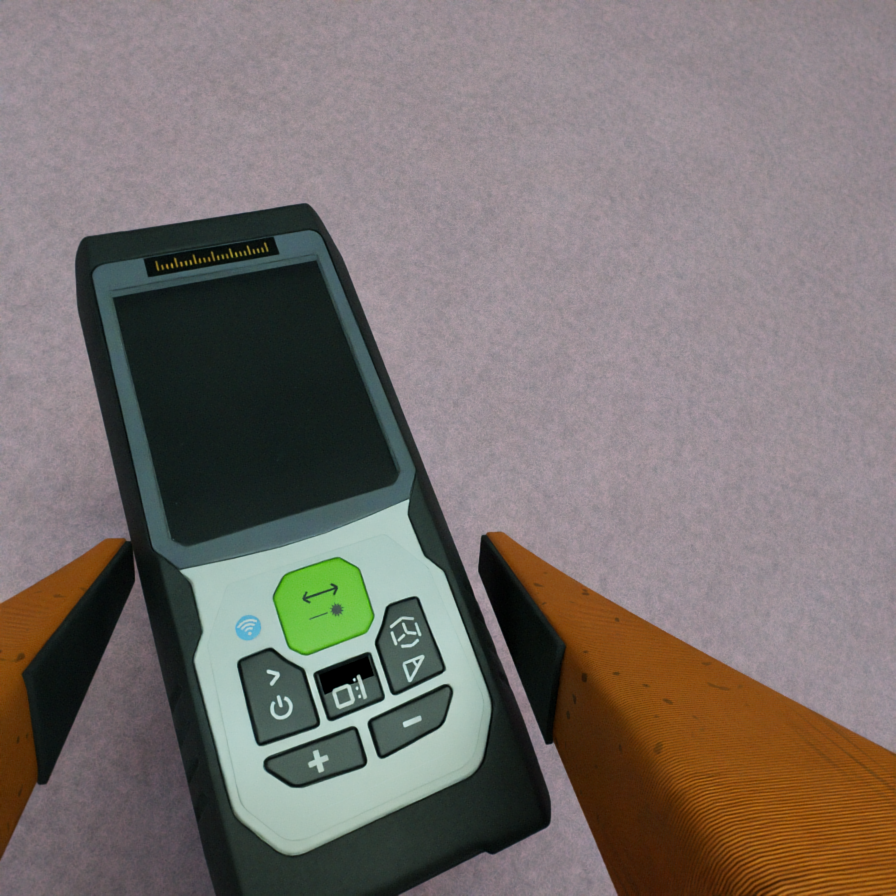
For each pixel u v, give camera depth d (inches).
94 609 3.99
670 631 12.10
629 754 2.88
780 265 15.22
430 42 14.76
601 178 14.75
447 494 11.88
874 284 15.71
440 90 14.44
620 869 2.95
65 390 10.91
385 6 14.76
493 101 14.68
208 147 12.77
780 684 12.29
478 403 12.53
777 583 12.87
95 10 13.06
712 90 16.34
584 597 4.16
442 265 13.20
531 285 13.54
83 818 9.33
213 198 12.49
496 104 14.68
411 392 12.28
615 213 14.56
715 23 17.06
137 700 9.89
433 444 12.09
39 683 3.20
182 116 12.83
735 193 15.54
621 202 14.69
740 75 16.72
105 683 9.86
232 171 12.74
